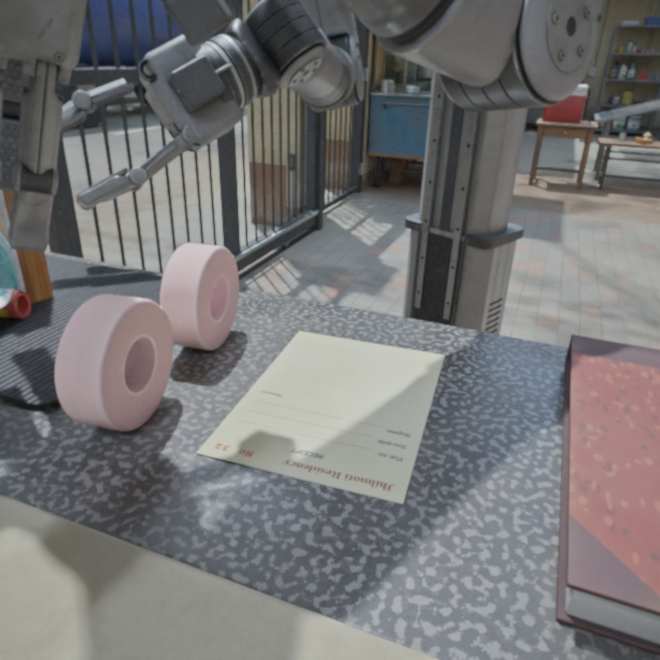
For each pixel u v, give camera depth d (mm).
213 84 475
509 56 357
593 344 358
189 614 193
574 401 297
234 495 256
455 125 795
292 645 184
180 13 272
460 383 349
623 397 302
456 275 866
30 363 349
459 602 209
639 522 220
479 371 363
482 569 223
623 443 266
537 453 289
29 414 308
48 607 194
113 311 270
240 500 253
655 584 194
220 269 366
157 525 239
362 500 255
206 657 179
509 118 764
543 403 331
